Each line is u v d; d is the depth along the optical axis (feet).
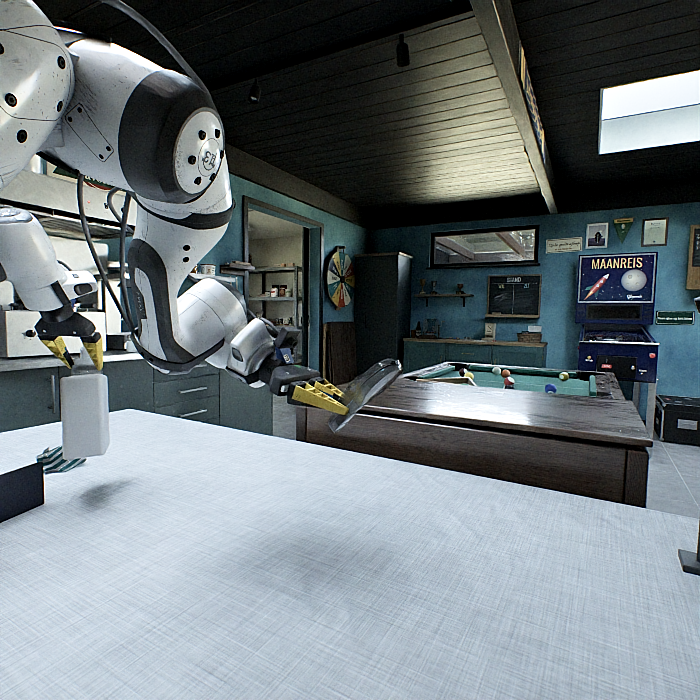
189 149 1.145
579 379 8.310
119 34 7.216
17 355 6.456
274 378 2.287
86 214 7.279
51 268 2.708
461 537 2.650
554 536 2.681
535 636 1.835
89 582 2.151
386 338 18.063
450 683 1.593
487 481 3.563
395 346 17.866
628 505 3.146
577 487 3.587
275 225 19.265
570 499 3.234
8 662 1.655
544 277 16.517
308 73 8.286
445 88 8.758
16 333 6.431
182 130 1.113
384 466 3.877
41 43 0.893
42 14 0.908
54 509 2.934
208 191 1.637
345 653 1.726
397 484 3.468
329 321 17.133
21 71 0.864
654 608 2.026
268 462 3.932
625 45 7.285
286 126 10.640
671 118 11.249
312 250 16.428
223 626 1.864
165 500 3.103
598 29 6.892
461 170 13.625
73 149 1.146
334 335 16.867
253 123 10.505
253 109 9.783
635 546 2.578
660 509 8.595
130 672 1.618
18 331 6.452
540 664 1.687
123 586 2.124
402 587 2.152
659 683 1.608
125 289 2.074
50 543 2.505
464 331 18.049
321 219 16.280
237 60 7.897
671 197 14.431
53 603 1.992
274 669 1.643
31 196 6.558
